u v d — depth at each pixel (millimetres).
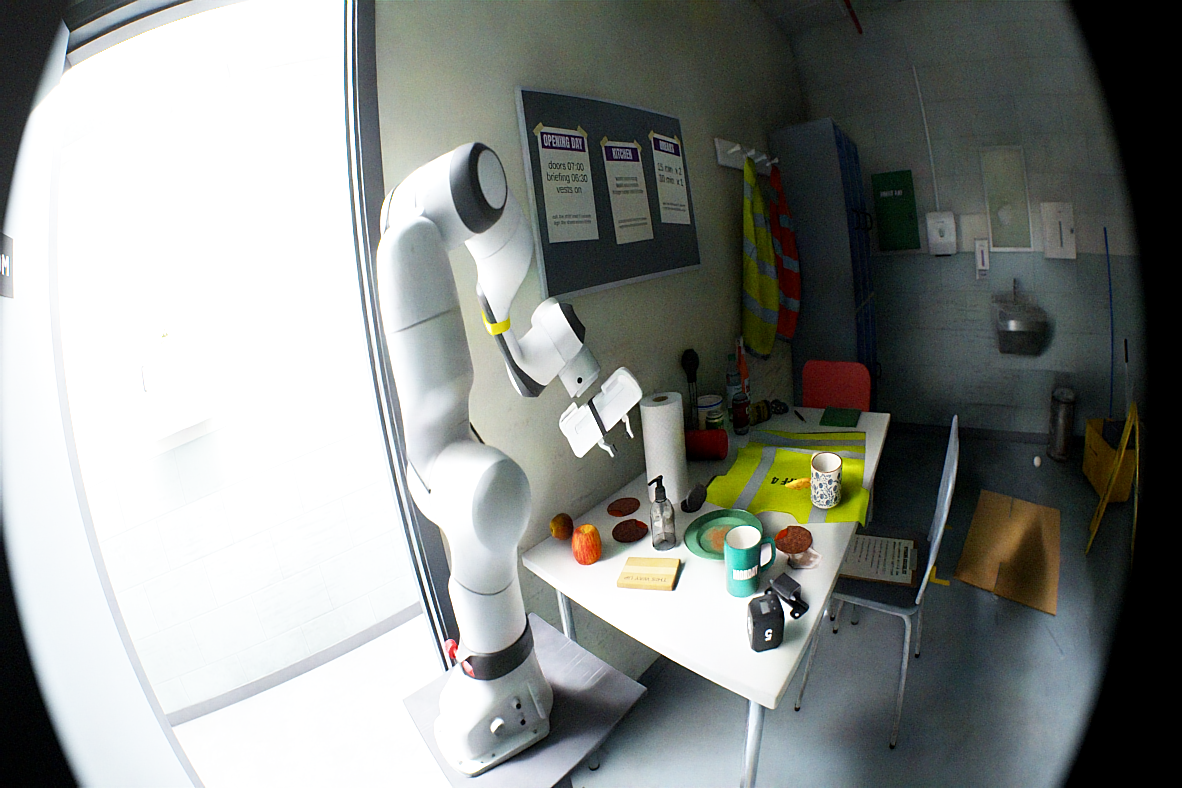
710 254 1678
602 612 841
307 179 1721
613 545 1050
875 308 2649
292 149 1646
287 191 1654
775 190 1874
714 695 1360
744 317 1803
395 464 912
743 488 1128
